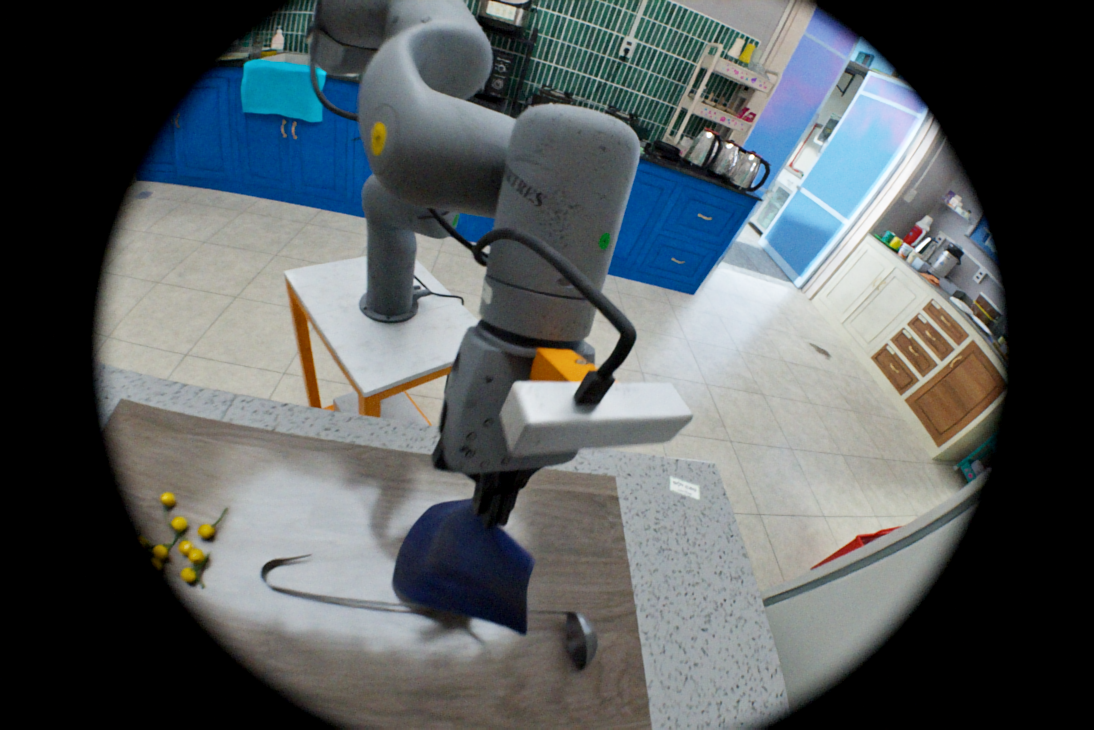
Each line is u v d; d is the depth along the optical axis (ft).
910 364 8.678
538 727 1.094
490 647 1.249
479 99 7.213
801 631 1.552
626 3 6.829
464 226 8.303
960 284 8.965
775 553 4.888
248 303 5.433
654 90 8.053
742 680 1.349
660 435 0.643
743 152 7.809
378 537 1.415
